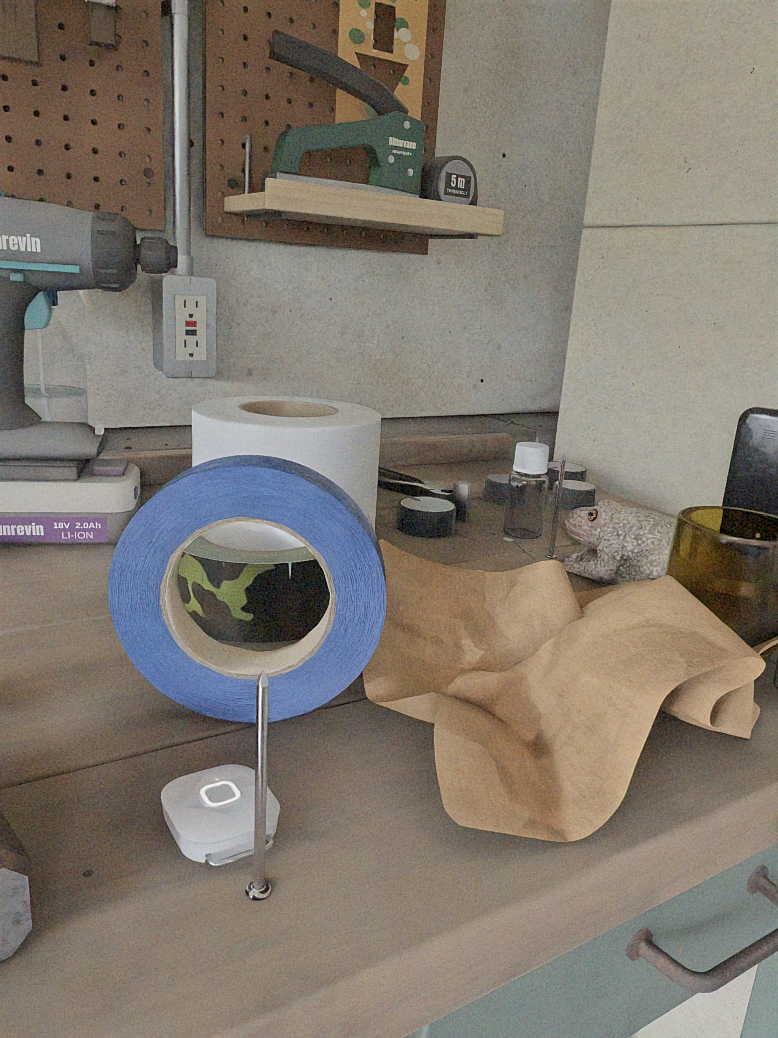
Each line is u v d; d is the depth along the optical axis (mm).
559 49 1044
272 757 365
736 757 392
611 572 599
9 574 552
